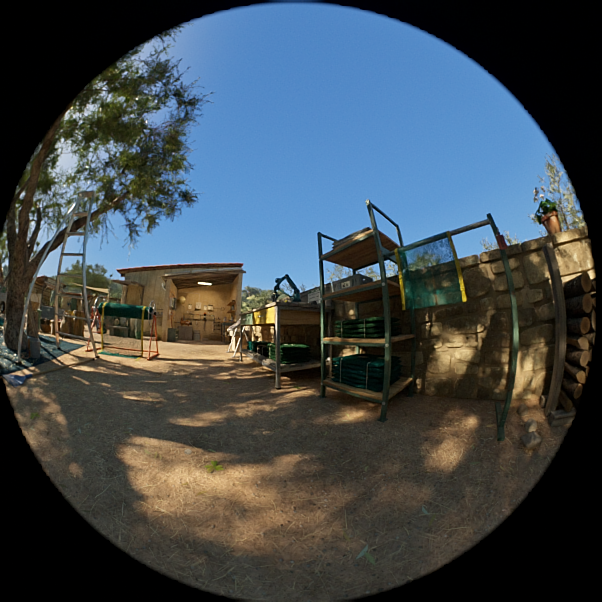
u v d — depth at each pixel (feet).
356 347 5.207
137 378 3.696
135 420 1.716
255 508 0.813
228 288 25.337
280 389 4.907
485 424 1.090
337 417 2.992
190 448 1.615
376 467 1.350
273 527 0.580
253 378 5.982
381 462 1.422
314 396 4.301
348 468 1.451
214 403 3.441
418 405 2.773
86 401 1.265
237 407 3.411
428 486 0.694
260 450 1.923
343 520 0.626
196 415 2.679
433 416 2.128
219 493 0.931
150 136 3.501
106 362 3.959
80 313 5.989
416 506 0.502
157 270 19.743
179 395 3.456
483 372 1.942
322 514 0.746
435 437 1.515
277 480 1.300
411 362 3.524
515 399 0.980
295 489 1.150
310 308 5.965
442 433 1.527
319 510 0.807
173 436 1.759
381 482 1.054
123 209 6.114
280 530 0.545
